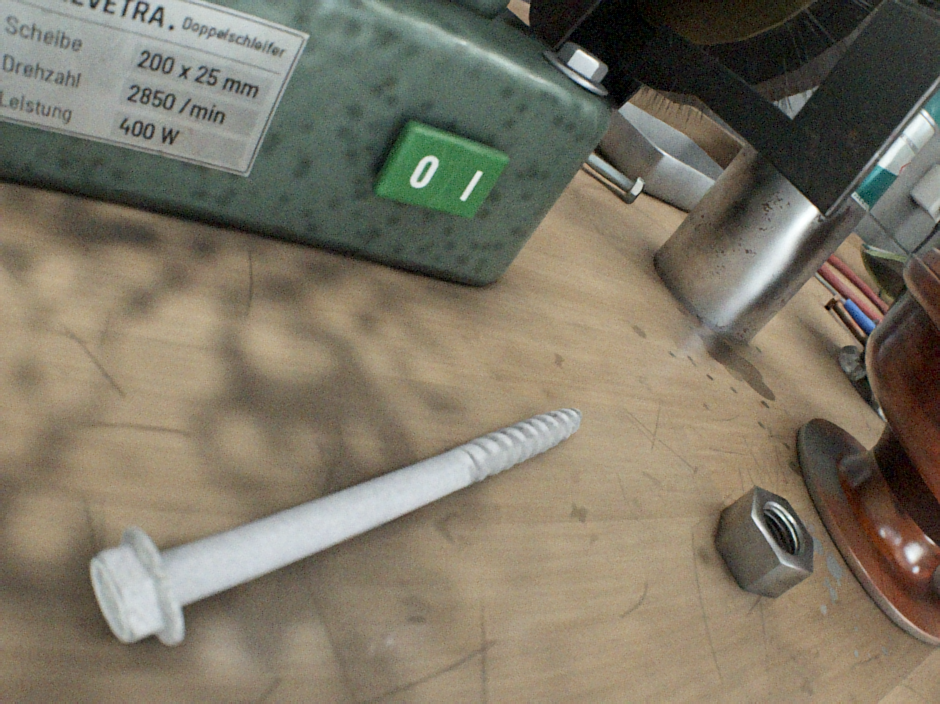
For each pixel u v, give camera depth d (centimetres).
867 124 13.6
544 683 11.3
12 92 10.7
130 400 10.9
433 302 18.9
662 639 13.8
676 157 58.4
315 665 9.4
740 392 27.2
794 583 16.8
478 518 13.7
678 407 22.7
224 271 14.9
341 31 12.7
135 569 7.4
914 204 89.8
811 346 41.3
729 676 13.9
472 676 10.7
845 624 18.5
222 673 8.4
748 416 25.8
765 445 24.7
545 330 21.3
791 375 33.6
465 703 10.2
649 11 24.1
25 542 7.9
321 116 14.1
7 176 12.2
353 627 10.2
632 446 19.1
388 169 14.8
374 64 13.5
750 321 30.3
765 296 29.2
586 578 14.0
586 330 23.0
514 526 14.1
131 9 10.5
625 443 19.0
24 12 9.7
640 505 17.2
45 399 9.8
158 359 11.9
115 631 7.5
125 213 14.3
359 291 17.3
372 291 17.6
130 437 10.4
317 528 10.0
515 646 11.7
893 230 93.6
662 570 15.6
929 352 19.6
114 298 12.3
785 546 18.1
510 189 17.5
